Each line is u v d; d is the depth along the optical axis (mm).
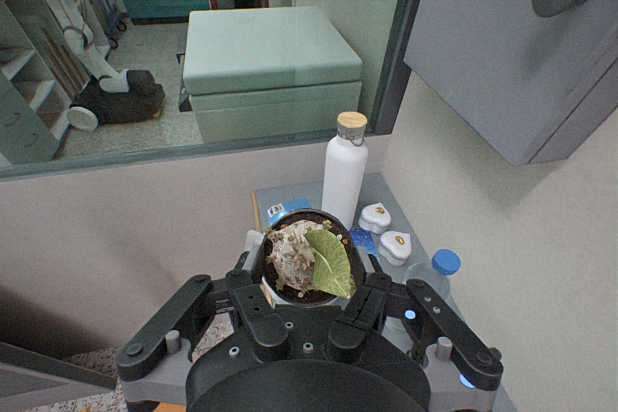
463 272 488
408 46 425
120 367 94
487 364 95
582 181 288
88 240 703
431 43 374
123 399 1146
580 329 313
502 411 415
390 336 480
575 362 324
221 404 61
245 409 57
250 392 60
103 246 732
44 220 622
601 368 298
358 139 451
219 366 95
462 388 95
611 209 268
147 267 850
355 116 447
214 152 599
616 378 286
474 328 482
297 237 173
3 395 922
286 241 190
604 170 268
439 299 131
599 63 206
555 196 317
